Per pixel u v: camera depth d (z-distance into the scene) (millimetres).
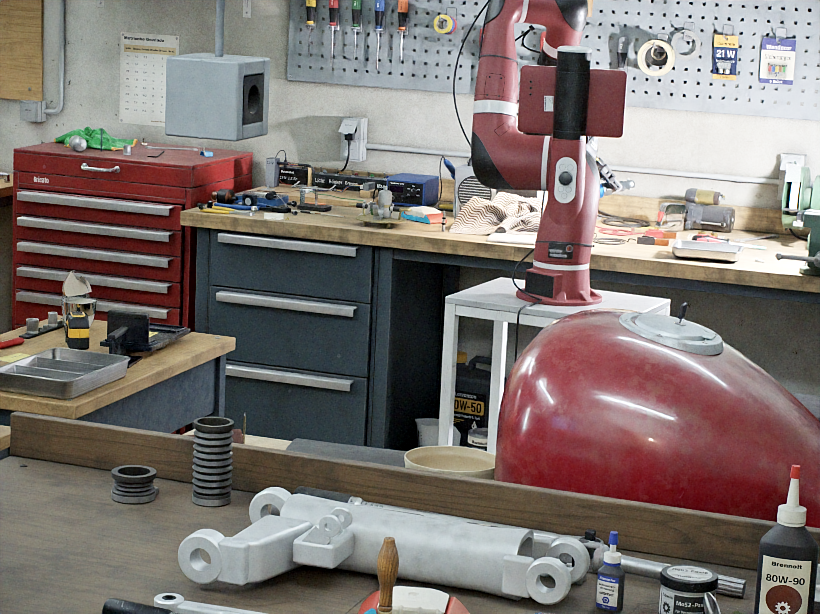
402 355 5789
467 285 6124
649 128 5844
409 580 2652
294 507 2672
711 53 5730
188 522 2858
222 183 6092
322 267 5555
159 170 5918
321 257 5551
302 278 5582
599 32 5835
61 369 3853
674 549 2796
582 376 2992
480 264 5414
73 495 2963
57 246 6042
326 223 5549
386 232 5440
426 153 6083
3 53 6543
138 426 3959
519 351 6100
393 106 6112
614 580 2555
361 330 5545
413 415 5943
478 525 2632
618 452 2948
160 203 5926
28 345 4126
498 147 4799
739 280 5116
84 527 2813
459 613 2486
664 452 2937
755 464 2947
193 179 5899
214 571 2557
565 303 4715
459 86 6012
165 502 2949
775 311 5803
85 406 3691
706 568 2565
